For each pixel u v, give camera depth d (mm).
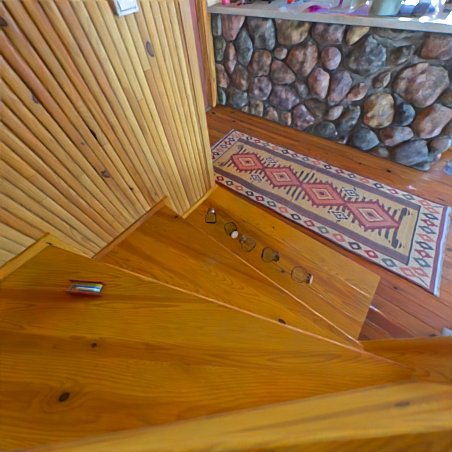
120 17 535
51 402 434
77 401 432
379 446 219
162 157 890
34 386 452
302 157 1849
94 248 845
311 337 470
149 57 642
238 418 357
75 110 563
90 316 531
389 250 1274
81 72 529
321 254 1059
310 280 919
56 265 626
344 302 917
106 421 410
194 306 528
